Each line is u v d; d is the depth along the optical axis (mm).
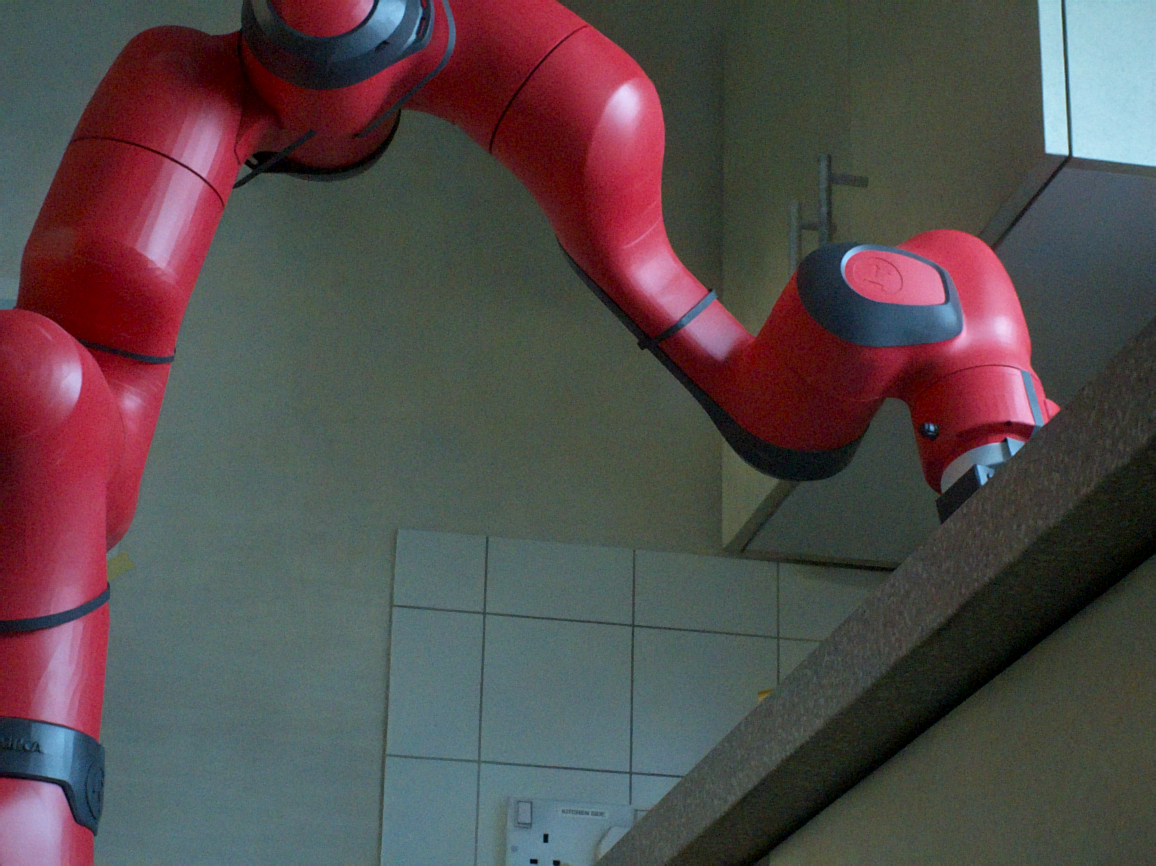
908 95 2203
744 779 1298
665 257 1835
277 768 2541
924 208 2131
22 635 1588
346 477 2658
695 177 2858
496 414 2715
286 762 2545
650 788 2601
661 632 2660
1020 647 1056
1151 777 917
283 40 1693
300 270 2727
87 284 1691
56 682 1590
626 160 1762
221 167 1739
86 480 1612
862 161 2319
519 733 2593
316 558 2622
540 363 2745
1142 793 923
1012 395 1711
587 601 2655
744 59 2794
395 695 2581
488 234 2785
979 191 2000
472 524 2668
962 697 1125
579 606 2652
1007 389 1713
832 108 2432
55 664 1593
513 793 2571
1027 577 974
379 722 2577
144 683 2544
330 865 2519
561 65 1749
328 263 2736
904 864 1171
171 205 1705
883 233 2236
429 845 2537
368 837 2536
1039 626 1029
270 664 2575
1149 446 849
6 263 2665
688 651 2658
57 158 2716
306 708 2567
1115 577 972
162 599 2576
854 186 2296
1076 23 1910
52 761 1569
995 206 1961
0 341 1578
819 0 2514
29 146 2714
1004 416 1699
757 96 2722
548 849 2536
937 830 1132
